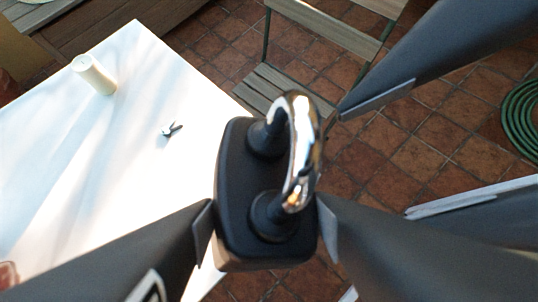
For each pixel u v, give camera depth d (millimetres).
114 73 608
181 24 1695
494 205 80
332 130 1302
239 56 1543
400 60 98
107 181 504
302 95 61
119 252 54
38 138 558
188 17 1712
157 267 50
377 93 100
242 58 1535
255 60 1520
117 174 508
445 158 1193
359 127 1294
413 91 1339
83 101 585
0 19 1401
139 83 589
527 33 91
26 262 461
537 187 79
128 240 60
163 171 500
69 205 493
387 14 552
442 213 86
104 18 1275
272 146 88
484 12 88
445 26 92
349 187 1187
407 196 1146
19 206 503
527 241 75
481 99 1286
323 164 1240
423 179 1167
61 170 524
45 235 476
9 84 1386
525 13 84
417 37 96
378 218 63
